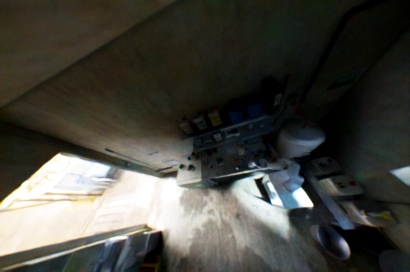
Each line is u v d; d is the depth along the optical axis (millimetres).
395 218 1061
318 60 837
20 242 3032
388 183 1038
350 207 1203
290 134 1229
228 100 1070
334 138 1448
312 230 1352
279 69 863
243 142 1750
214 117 1046
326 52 747
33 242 2866
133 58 697
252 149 1606
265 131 1257
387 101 896
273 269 1307
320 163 1489
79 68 711
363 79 1002
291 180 942
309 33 688
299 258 1296
